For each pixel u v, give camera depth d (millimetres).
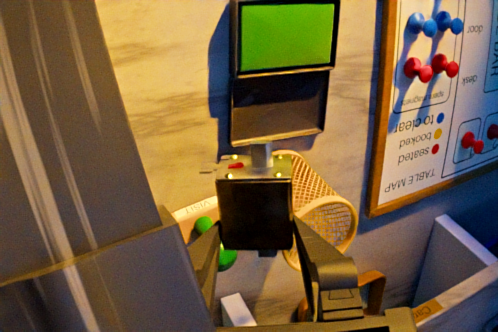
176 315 80
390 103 448
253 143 265
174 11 330
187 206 411
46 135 76
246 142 400
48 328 72
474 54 470
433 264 598
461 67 469
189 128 379
